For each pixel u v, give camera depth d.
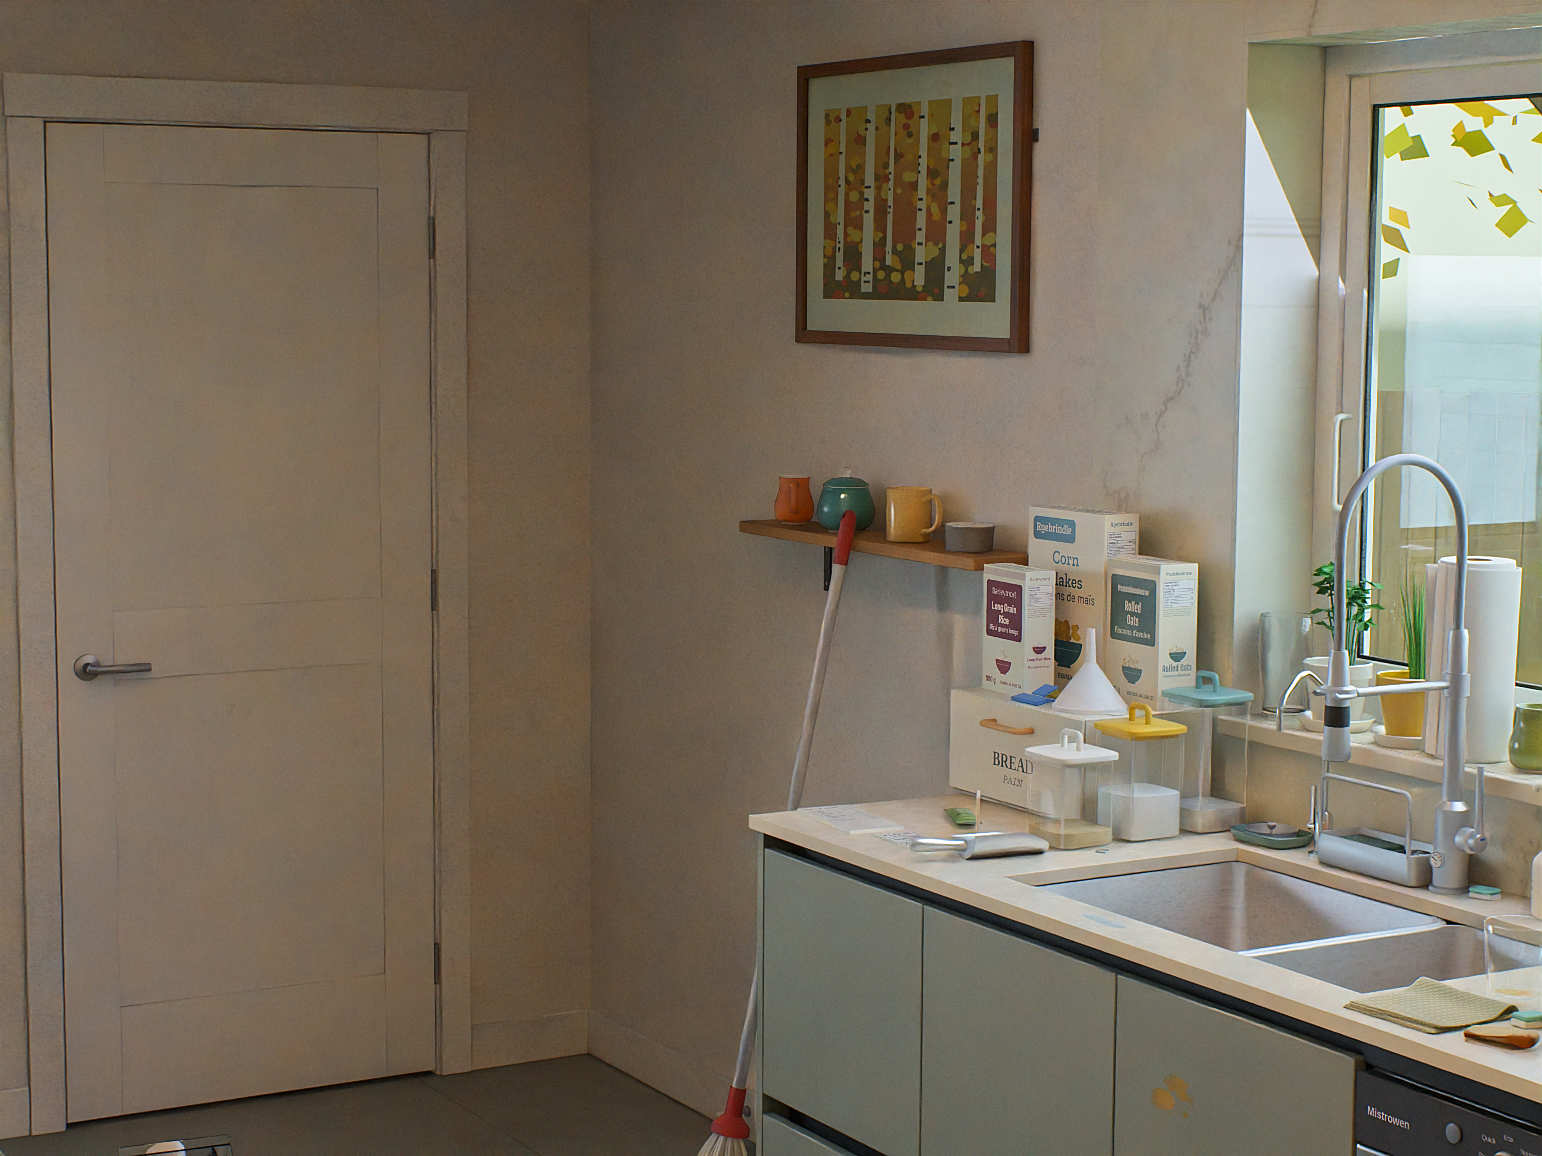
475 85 6.051
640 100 5.986
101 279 5.689
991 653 4.555
